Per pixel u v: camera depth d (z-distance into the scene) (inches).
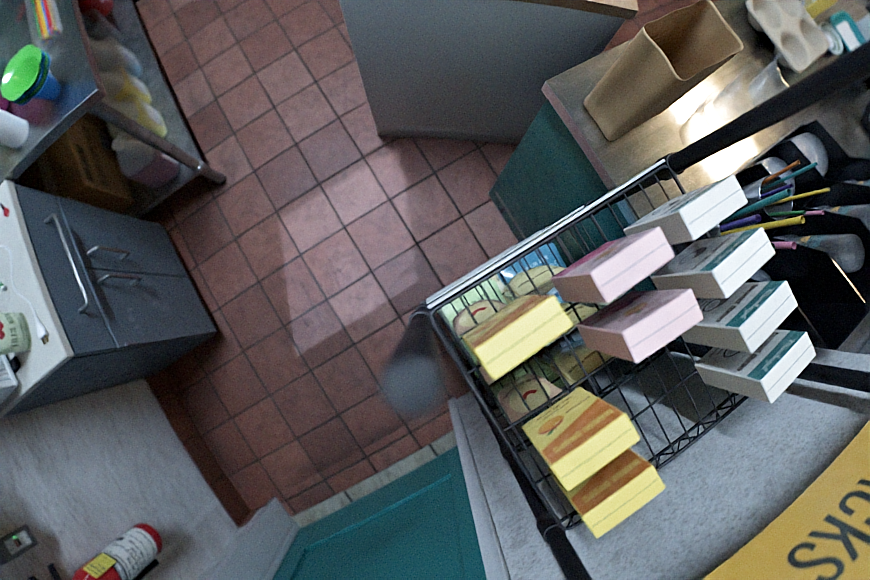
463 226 66.52
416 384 6.26
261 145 66.82
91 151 50.56
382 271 66.22
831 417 15.96
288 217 66.42
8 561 22.57
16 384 29.32
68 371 33.74
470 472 36.64
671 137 30.45
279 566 52.71
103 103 35.21
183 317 54.25
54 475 34.51
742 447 19.17
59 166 45.75
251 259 66.15
